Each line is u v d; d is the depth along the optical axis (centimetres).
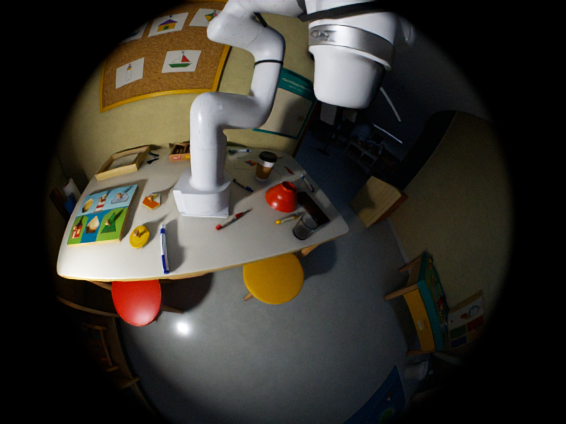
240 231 32.4
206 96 13.6
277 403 21.9
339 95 7.2
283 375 37.9
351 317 72.6
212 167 24.2
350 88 6.3
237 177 45.8
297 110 47.7
